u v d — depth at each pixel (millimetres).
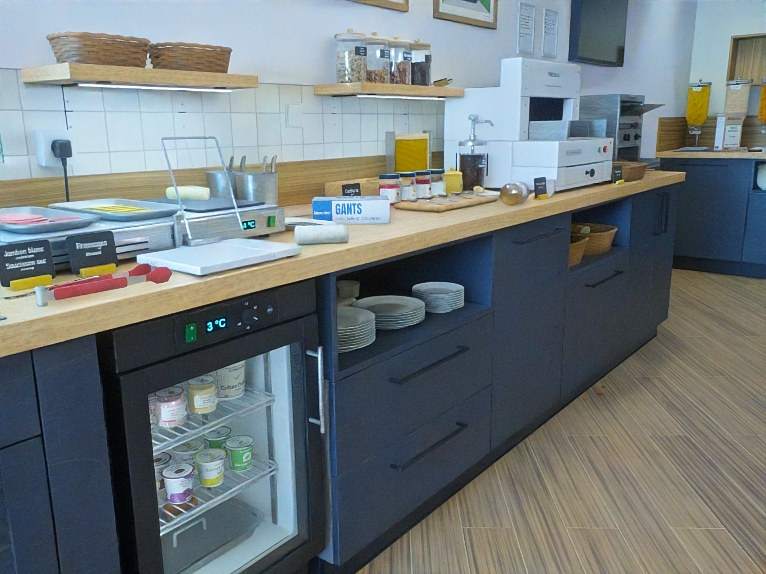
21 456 1012
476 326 2047
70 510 1086
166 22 1852
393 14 2598
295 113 2248
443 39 2878
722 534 1961
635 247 3121
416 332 1853
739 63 5484
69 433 1066
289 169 2254
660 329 3869
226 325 1294
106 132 1755
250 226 1580
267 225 1621
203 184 1992
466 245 2117
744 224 5029
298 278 1387
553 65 2711
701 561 1843
